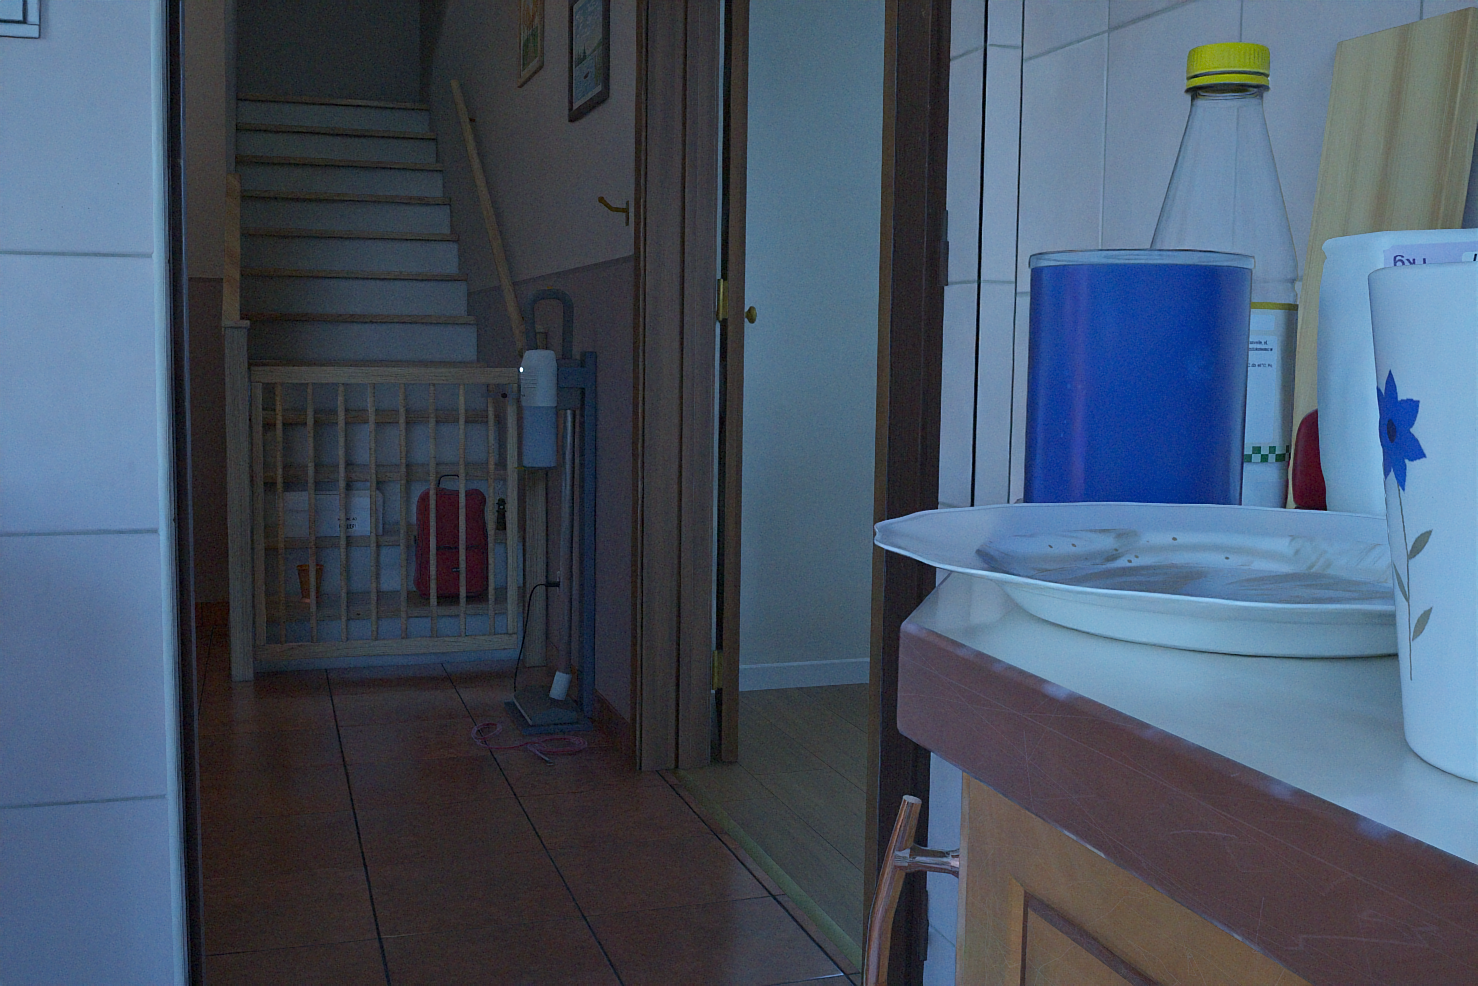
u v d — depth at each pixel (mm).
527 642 4228
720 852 2705
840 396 4000
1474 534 282
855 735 3542
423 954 2226
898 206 1737
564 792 3055
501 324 4982
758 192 3868
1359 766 304
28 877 1315
